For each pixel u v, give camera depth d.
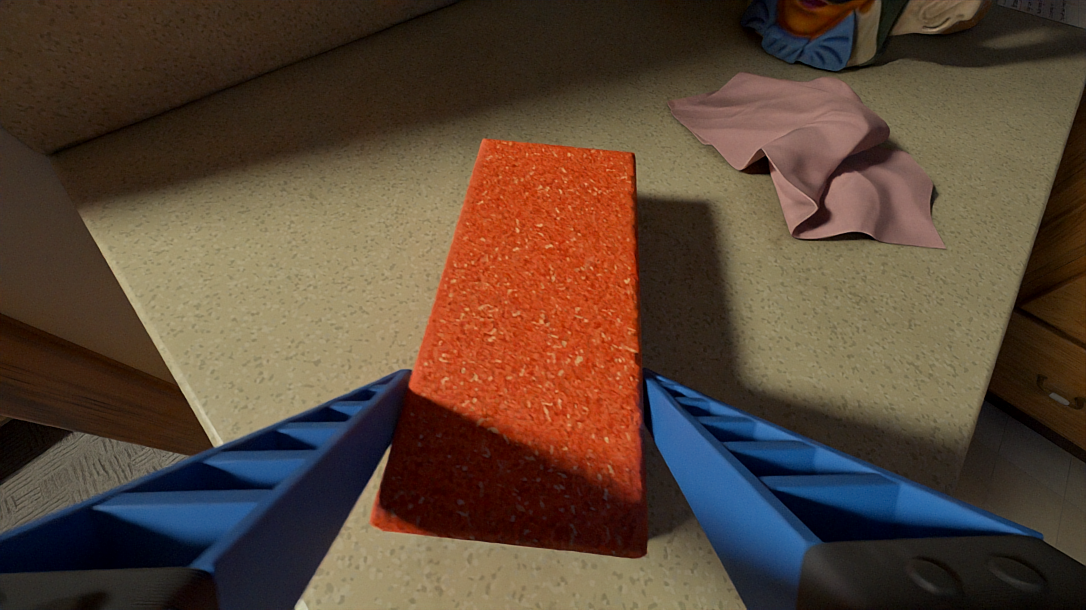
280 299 0.175
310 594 0.121
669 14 0.340
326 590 0.121
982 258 0.205
